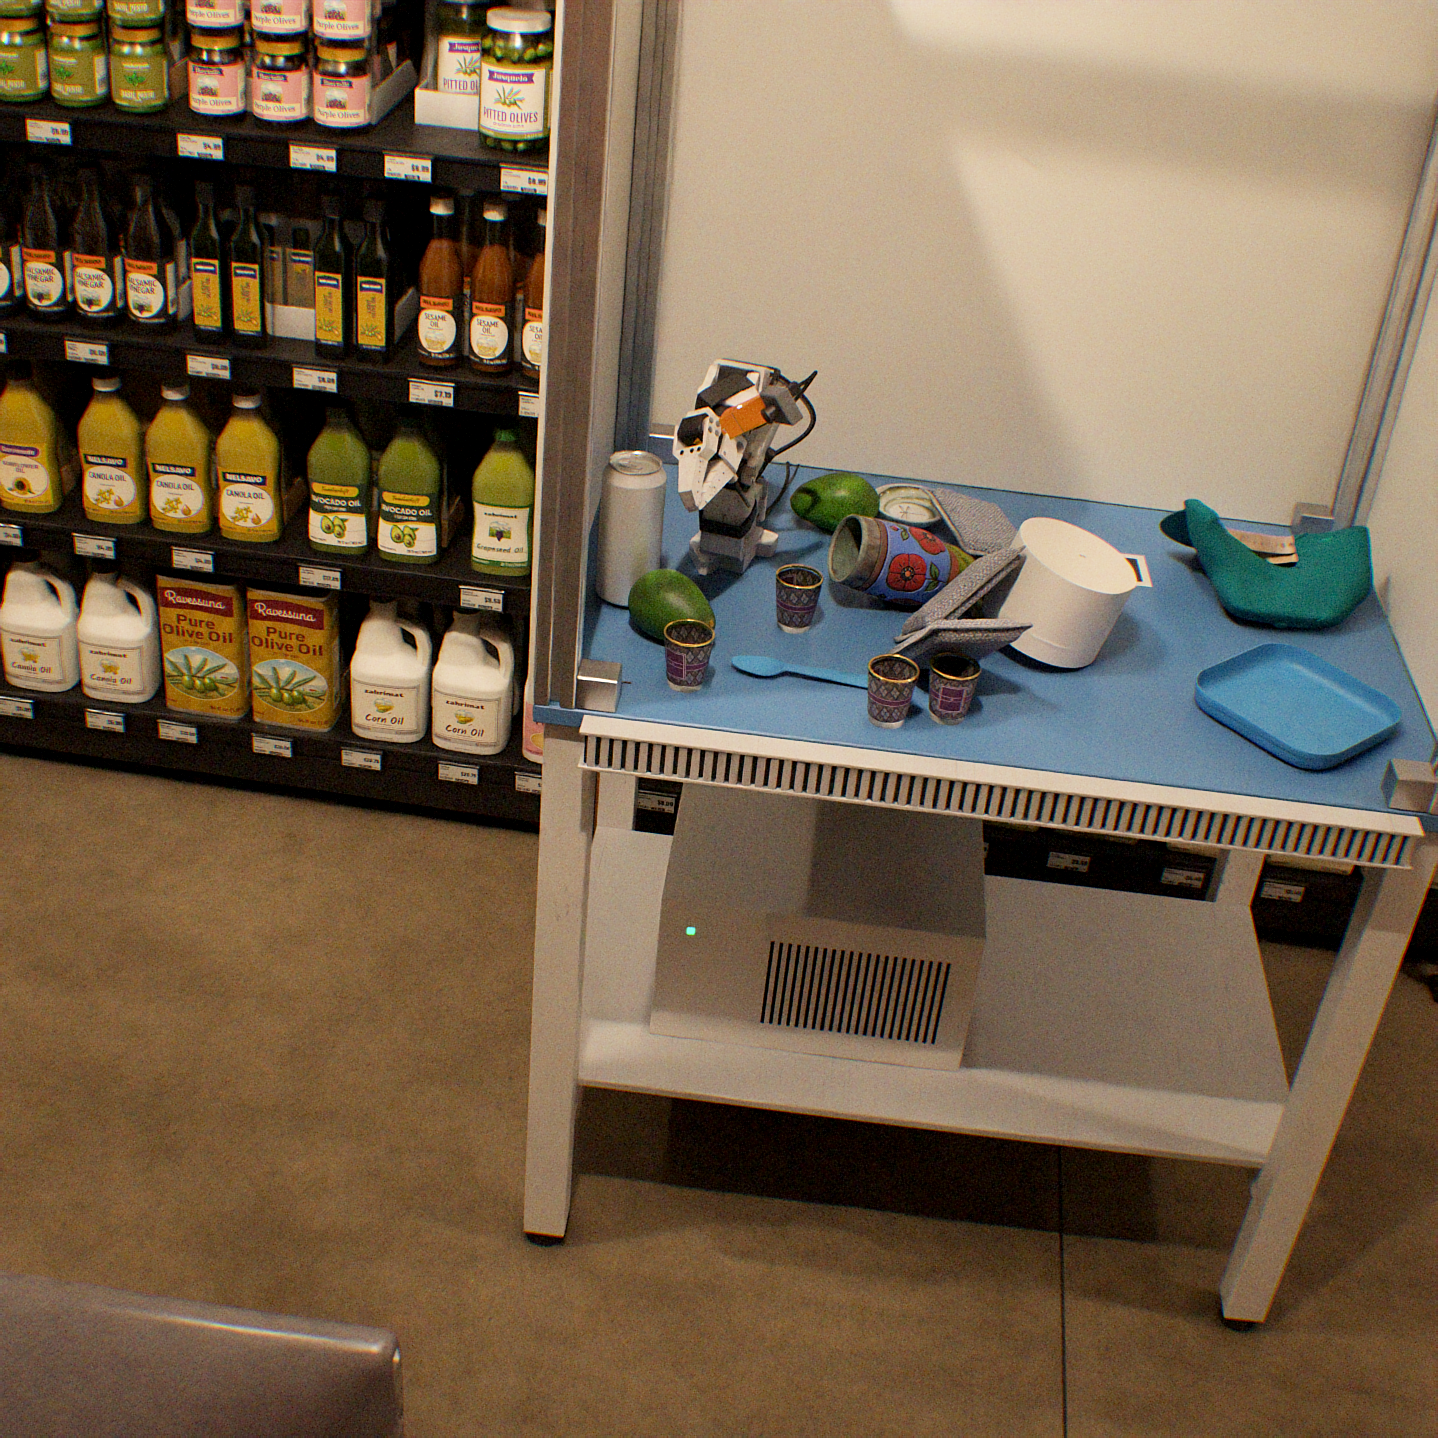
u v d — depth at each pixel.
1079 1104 2.199
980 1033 2.290
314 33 2.351
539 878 1.962
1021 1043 2.281
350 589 2.726
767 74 2.082
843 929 2.132
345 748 2.868
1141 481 2.297
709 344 2.260
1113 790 1.799
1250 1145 2.161
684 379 2.287
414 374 2.540
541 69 2.331
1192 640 2.049
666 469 2.294
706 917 2.142
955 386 2.257
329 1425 1.249
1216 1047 2.300
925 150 2.110
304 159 2.386
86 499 2.732
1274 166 2.077
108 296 2.562
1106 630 1.954
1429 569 2.000
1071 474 2.301
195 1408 1.233
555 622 1.796
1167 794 1.801
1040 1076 2.234
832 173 2.135
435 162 2.373
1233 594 2.063
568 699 1.830
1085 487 2.309
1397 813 1.804
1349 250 2.118
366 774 2.898
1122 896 2.541
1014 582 1.942
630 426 2.293
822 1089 2.189
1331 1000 1.973
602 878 2.485
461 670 2.817
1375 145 2.051
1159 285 2.164
